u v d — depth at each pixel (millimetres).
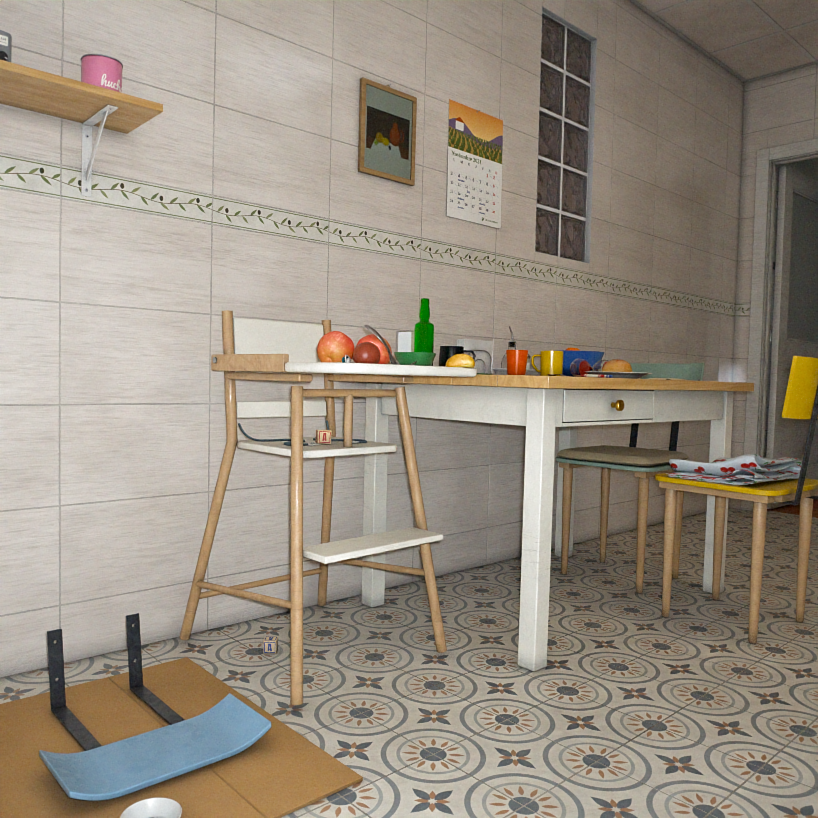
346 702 1619
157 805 1169
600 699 1665
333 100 2246
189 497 1992
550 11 2953
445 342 2638
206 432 2017
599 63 3206
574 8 3061
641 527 2497
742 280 4247
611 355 3391
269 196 2112
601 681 1766
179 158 1920
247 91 2044
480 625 2151
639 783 1314
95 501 1820
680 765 1380
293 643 1583
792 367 1922
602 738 1481
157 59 1864
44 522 1739
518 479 2968
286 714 1553
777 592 2561
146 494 1909
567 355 2766
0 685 1649
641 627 2164
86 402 1792
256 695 1642
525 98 2872
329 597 2340
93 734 1427
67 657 1792
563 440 2990
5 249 1650
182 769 1278
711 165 3981
